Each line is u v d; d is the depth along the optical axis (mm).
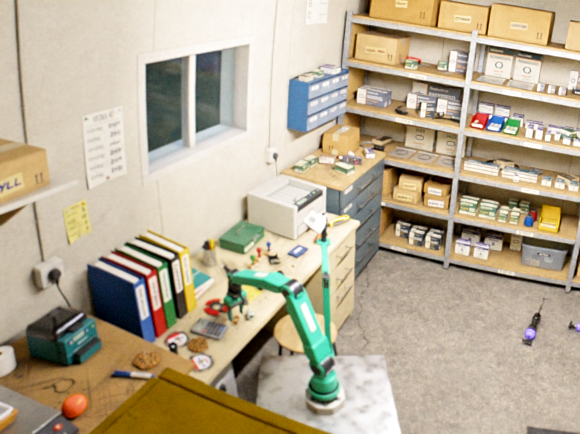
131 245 1695
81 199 1482
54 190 1160
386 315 3266
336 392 1757
